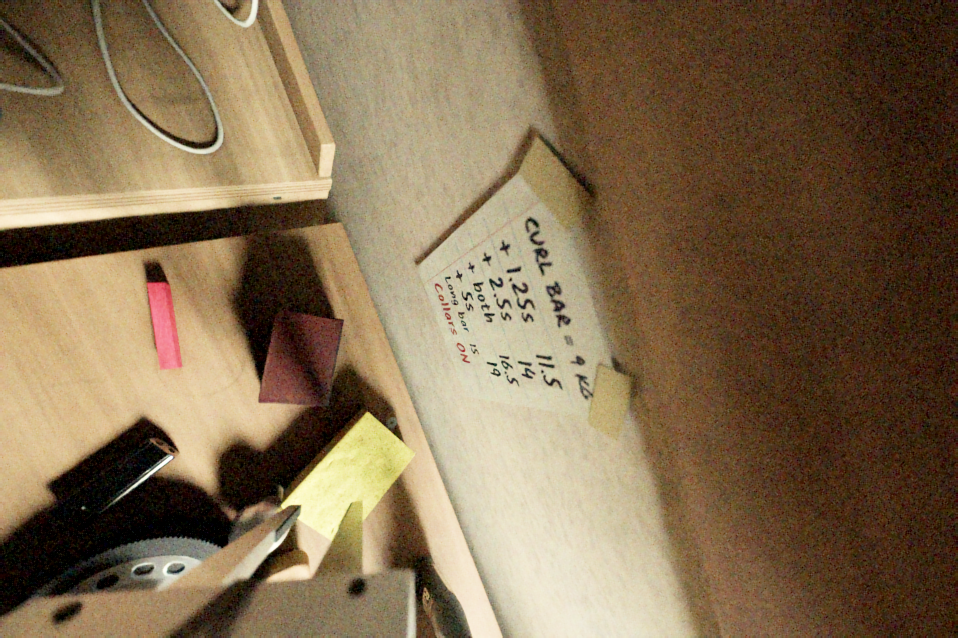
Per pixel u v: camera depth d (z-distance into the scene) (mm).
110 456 199
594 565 215
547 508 241
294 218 319
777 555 96
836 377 72
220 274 236
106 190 192
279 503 225
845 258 64
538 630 366
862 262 63
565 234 136
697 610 152
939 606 71
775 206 70
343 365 280
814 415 77
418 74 182
